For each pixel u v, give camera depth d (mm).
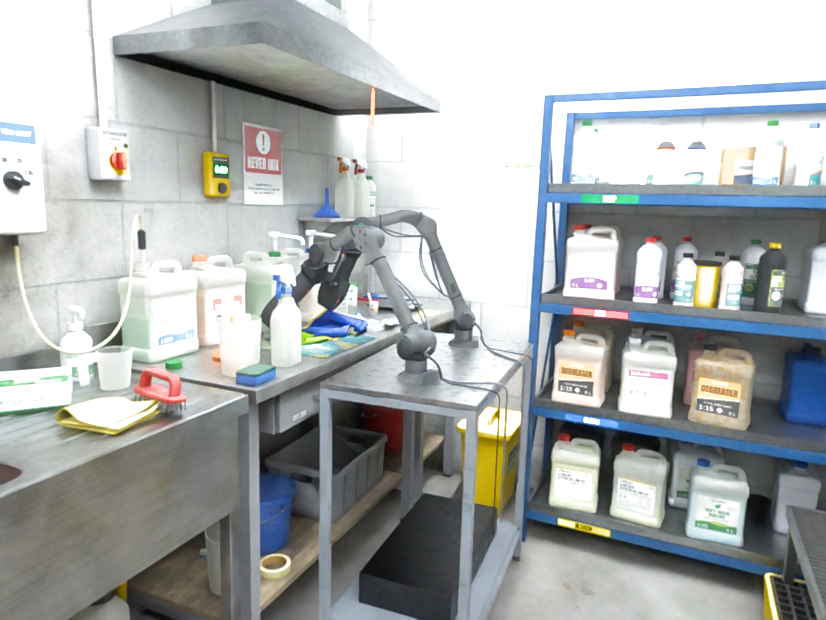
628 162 2248
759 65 2396
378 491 2518
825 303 2188
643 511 2388
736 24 2408
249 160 2317
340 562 2364
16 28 1514
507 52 2776
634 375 2322
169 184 1983
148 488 1250
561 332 2857
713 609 2164
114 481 1173
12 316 1566
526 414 2298
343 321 2219
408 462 2623
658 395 2306
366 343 2071
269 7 1750
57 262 1661
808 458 2076
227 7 1915
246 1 1975
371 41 3037
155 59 1889
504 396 3018
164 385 1558
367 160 3139
